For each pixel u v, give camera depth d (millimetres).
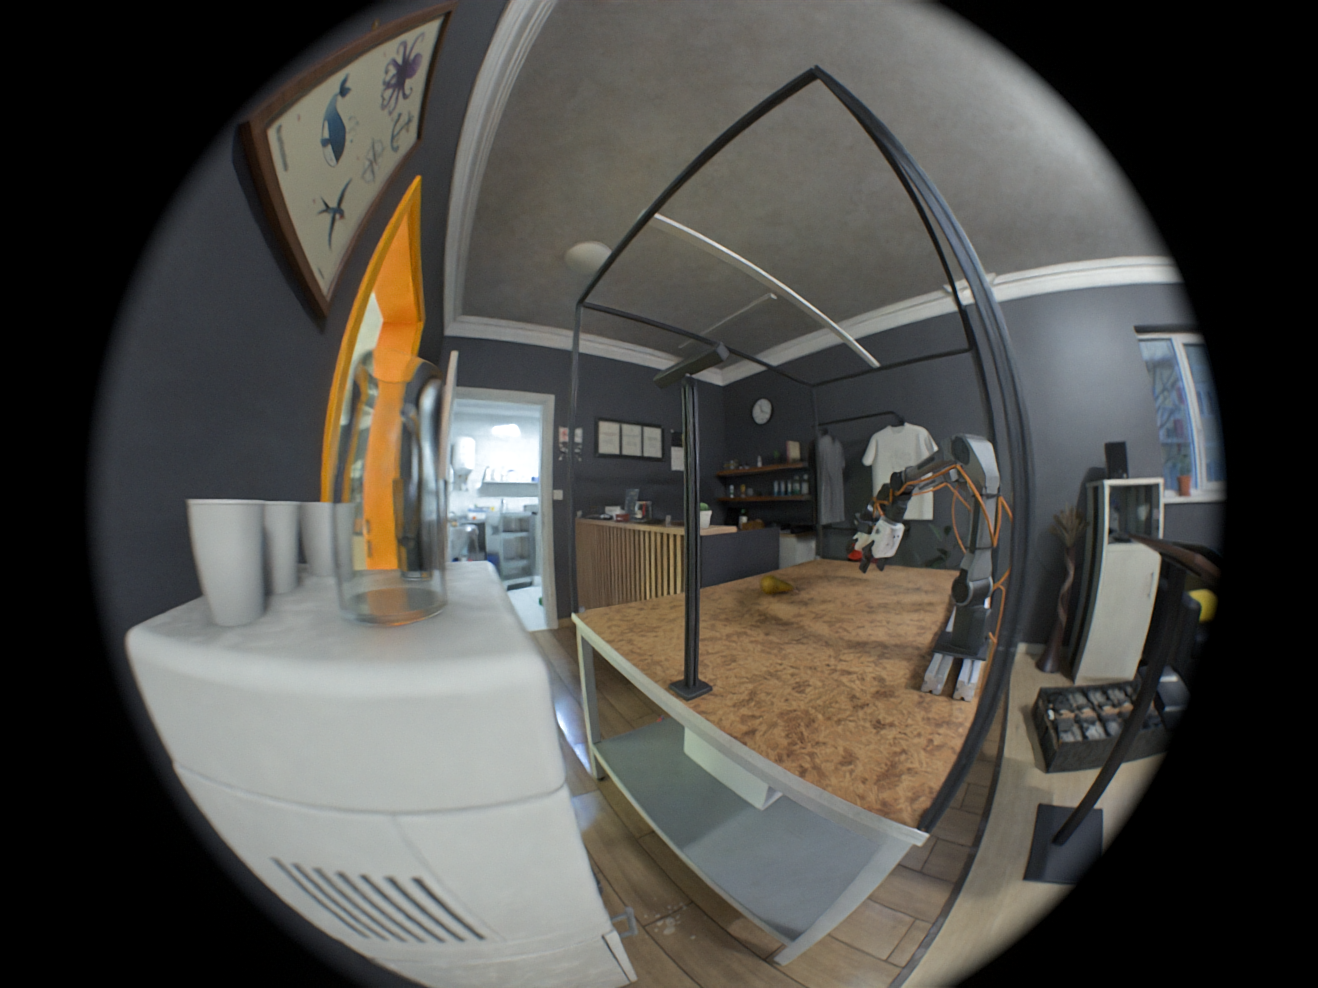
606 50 343
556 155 879
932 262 1252
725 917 337
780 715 432
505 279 1811
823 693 473
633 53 367
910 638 603
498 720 126
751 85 490
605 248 1609
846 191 970
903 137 493
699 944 250
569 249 1583
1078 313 571
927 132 393
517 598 3536
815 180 959
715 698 508
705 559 1402
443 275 1453
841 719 386
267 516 135
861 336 2289
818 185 987
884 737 312
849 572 1382
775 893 311
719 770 765
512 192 1060
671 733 1033
